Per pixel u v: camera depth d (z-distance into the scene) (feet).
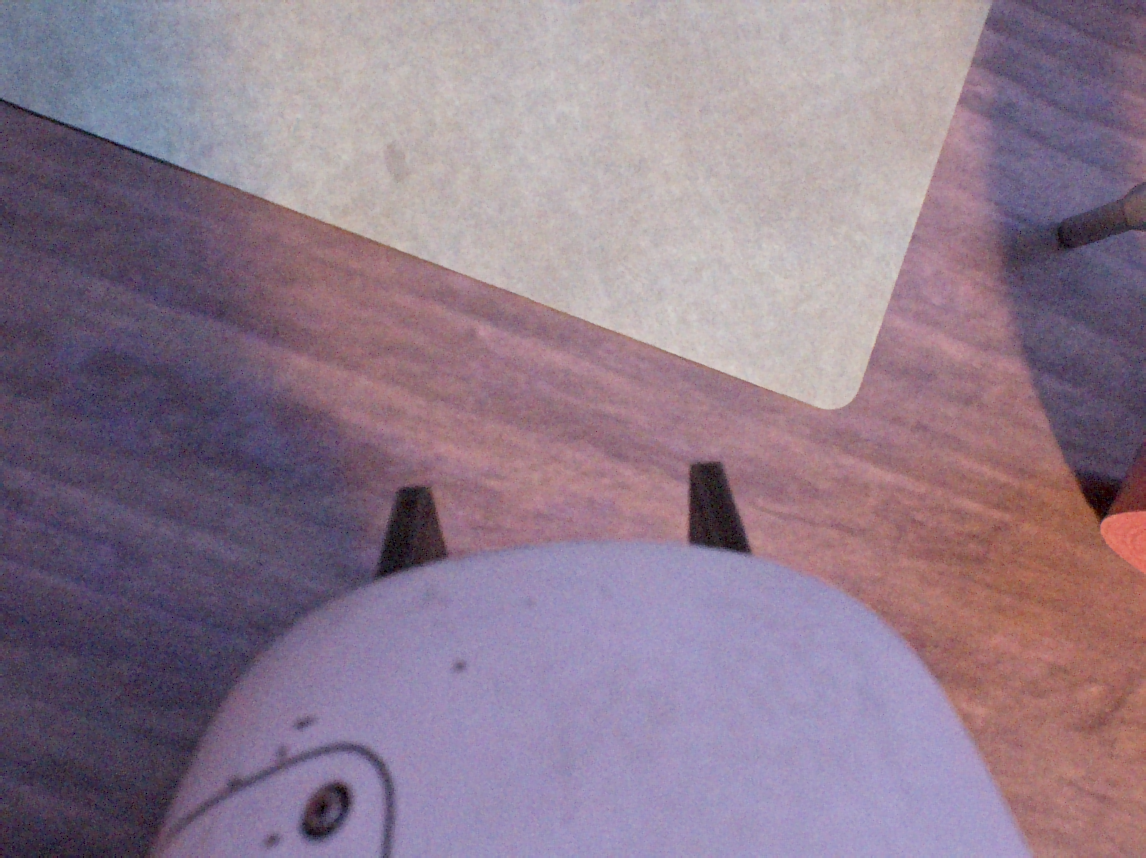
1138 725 0.770
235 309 0.684
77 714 0.668
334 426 0.692
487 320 0.706
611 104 0.712
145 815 0.673
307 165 0.683
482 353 0.706
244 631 0.683
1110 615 0.768
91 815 0.668
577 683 0.165
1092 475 0.767
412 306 0.700
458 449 0.703
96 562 0.670
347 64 0.688
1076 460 0.765
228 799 0.170
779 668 0.174
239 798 0.168
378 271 0.697
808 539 0.736
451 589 0.198
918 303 0.749
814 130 0.732
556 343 0.713
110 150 0.674
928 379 0.750
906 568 0.746
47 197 0.668
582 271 0.708
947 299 0.753
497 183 0.701
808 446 0.737
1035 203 0.763
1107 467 0.769
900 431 0.747
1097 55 0.771
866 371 0.744
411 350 0.699
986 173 0.758
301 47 0.684
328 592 0.690
